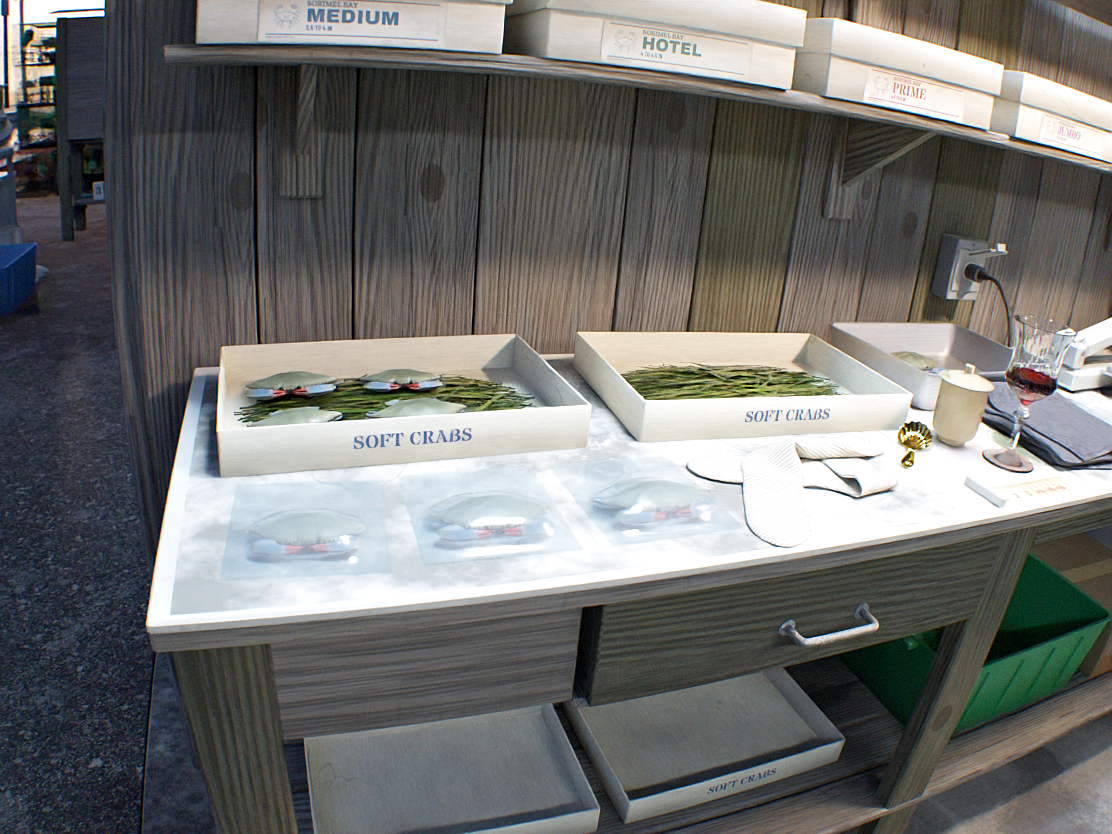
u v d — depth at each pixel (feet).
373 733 4.246
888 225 4.697
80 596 6.179
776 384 3.934
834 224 4.562
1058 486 3.197
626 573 2.380
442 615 2.226
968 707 4.376
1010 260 5.175
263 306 3.688
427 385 3.390
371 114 3.504
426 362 3.758
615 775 3.939
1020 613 5.403
